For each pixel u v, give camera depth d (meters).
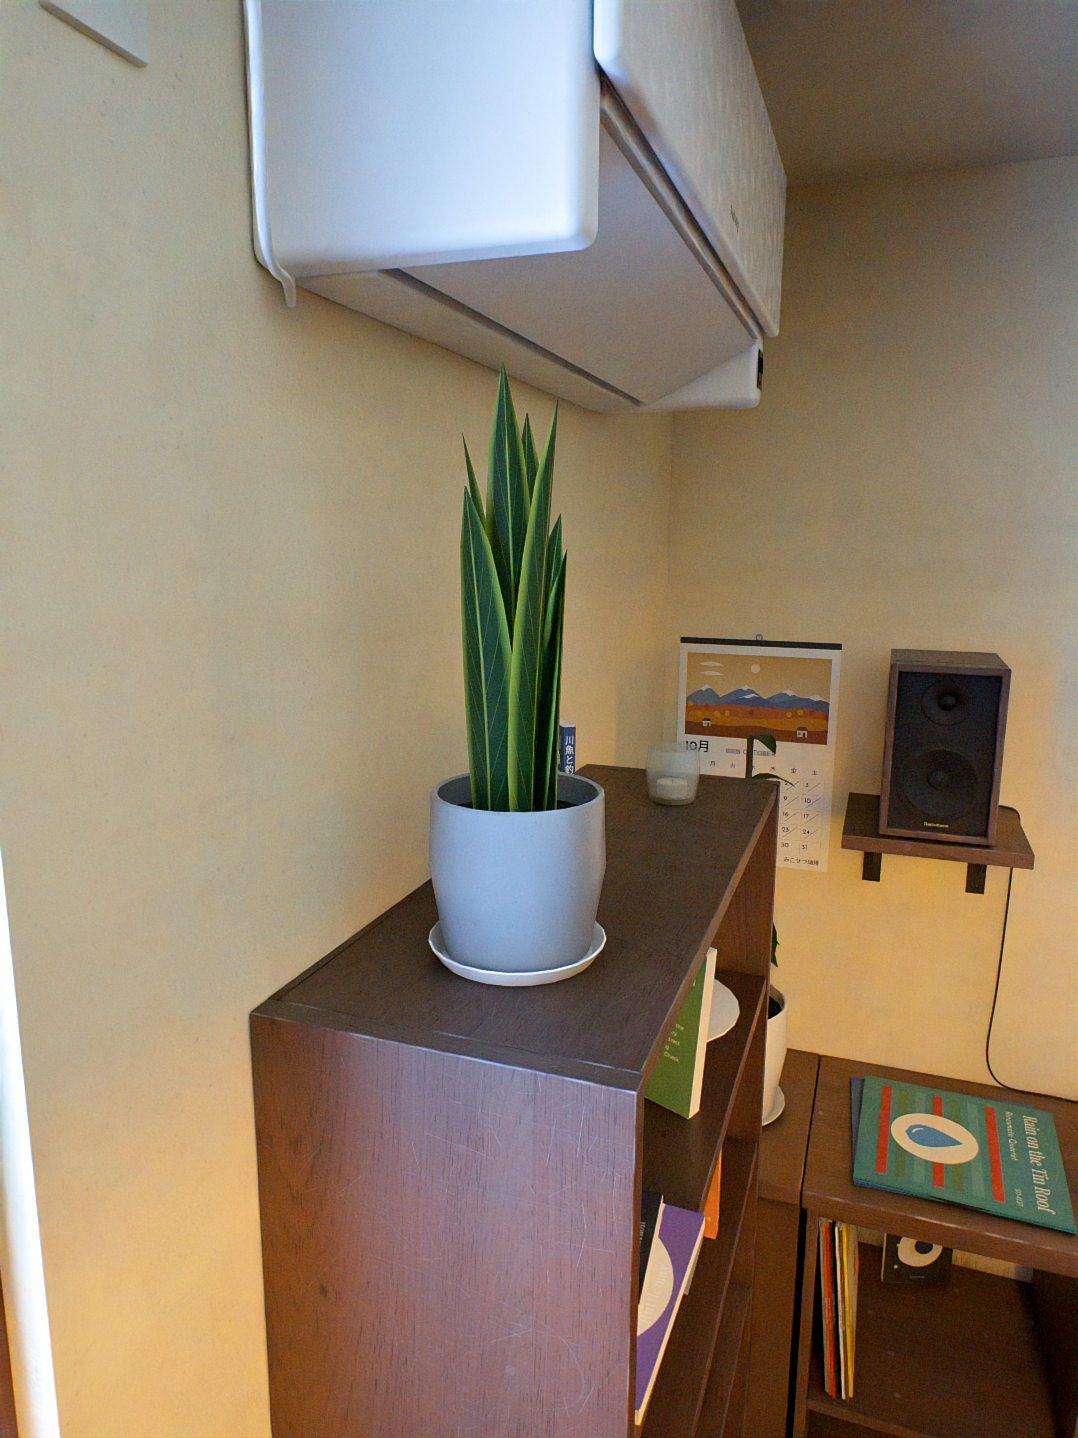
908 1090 1.751
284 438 0.665
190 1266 0.631
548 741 0.730
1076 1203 1.473
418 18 0.551
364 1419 0.696
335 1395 0.702
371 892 0.826
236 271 0.606
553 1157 0.602
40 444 0.476
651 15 0.574
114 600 0.529
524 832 0.680
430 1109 0.629
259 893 0.674
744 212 0.932
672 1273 0.783
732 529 1.786
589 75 0.536
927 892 1.776
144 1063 0.577
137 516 0.541
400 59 0.558
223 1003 0.644
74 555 0.501
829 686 1.769
